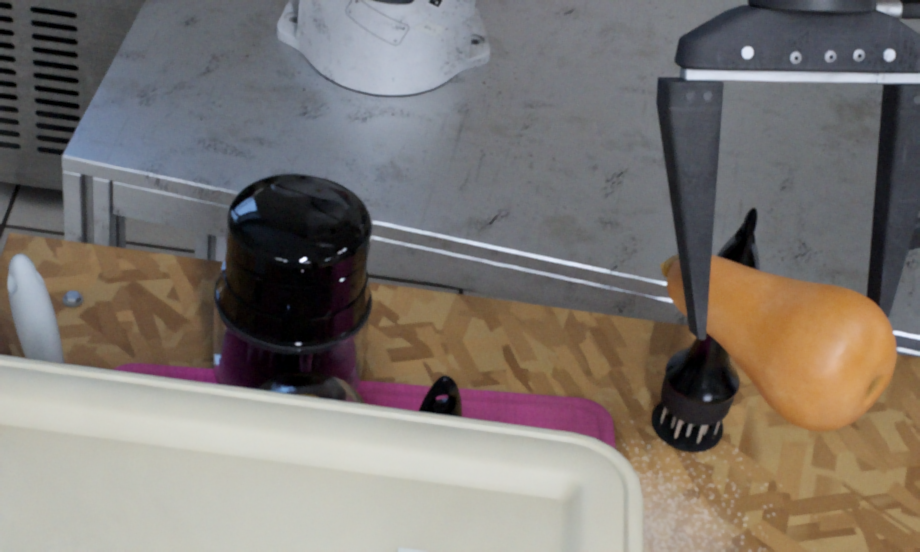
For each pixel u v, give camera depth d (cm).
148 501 89.6
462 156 151.0
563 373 129.5
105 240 150.7
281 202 117.5
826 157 156.5
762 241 147.7
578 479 92.6
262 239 115.1
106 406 92.3
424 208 145.8
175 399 93.1
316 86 155.4
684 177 84.9
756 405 129.5
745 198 151.3
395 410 94.4
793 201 151.8
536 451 93.4
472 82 158.3
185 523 88.9
